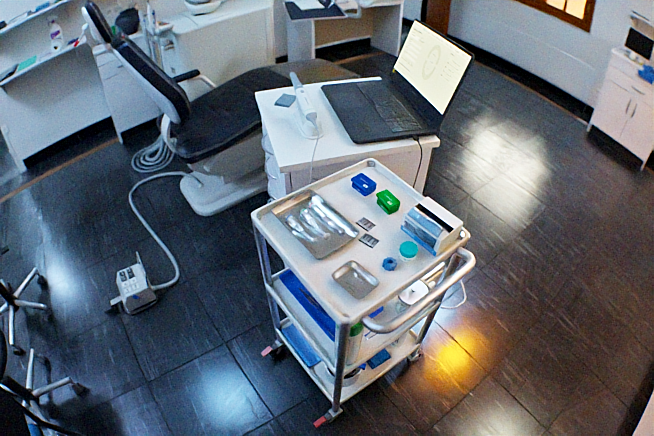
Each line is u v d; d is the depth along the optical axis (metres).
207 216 2.045
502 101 3.123
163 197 2.159
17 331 1.403
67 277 1.695
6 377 0.948
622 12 2.216
